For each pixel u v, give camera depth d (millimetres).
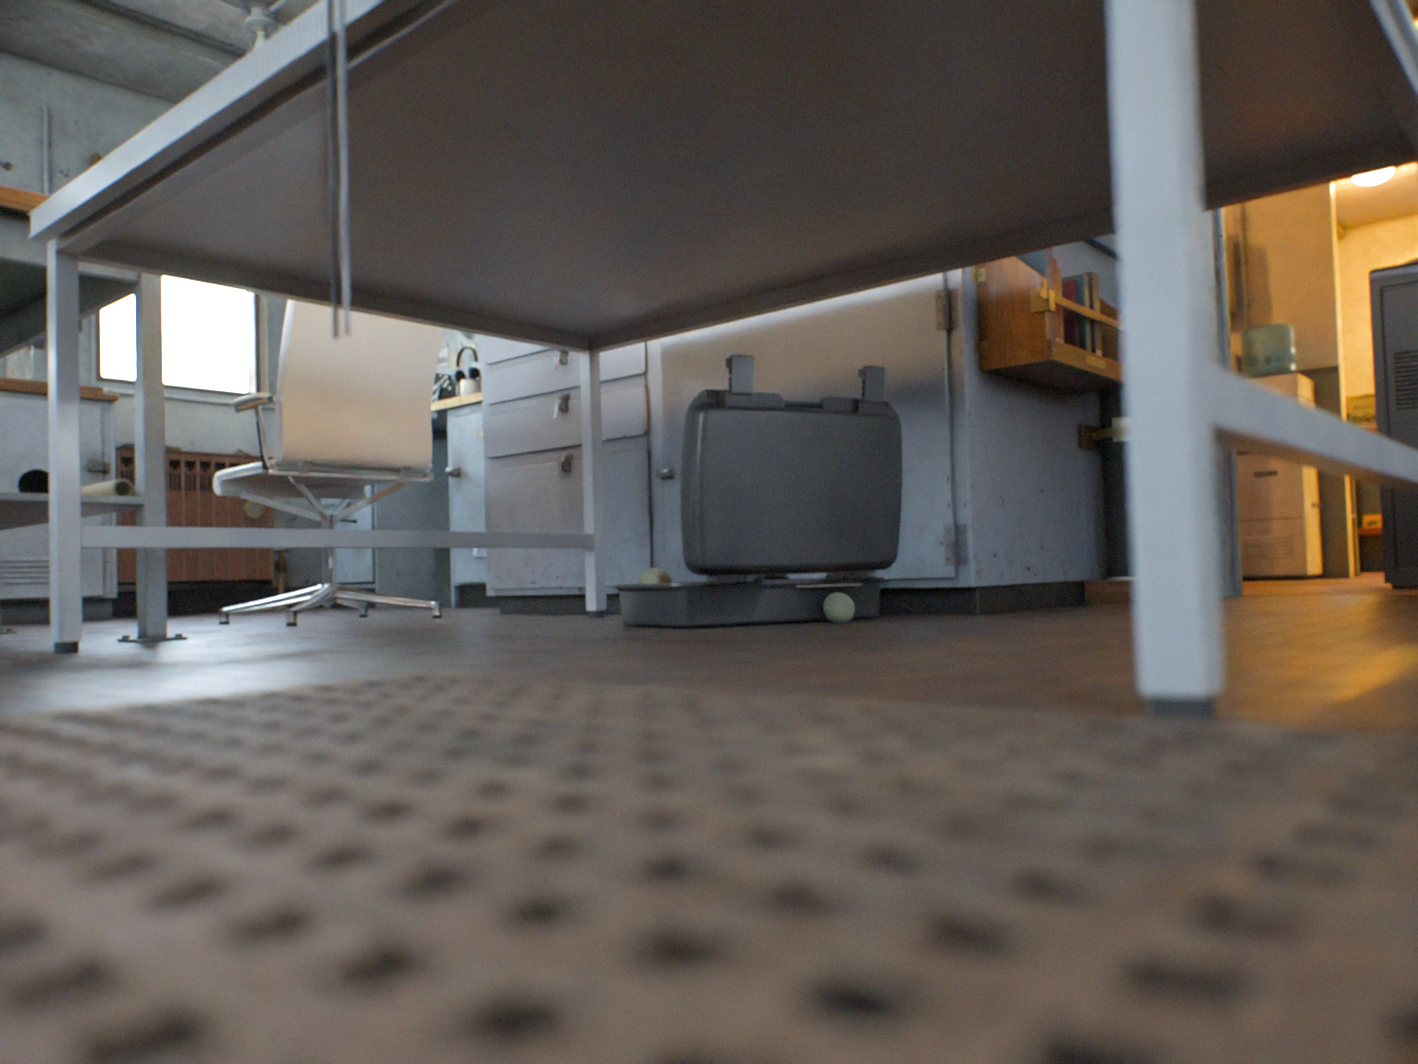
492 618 3002
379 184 1688
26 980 252
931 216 1920
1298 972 227
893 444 2163
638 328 2665
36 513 2345
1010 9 1216
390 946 268
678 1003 220
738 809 401
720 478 1976
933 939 274
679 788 451
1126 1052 198
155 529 1952
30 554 4035
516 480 3273
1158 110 634
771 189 1761
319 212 1805
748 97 1420
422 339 3111
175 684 1148
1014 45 1300
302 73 1261
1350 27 1205
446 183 1692
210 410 5051
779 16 1216
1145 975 248
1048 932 259
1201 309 644
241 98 1321
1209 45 1315
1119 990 220
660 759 549
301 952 261
